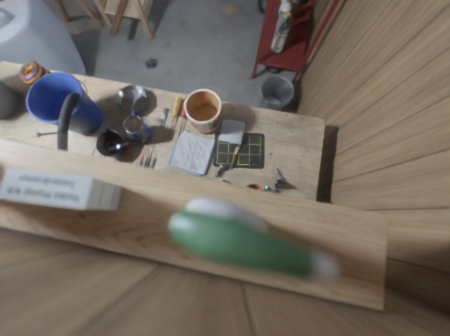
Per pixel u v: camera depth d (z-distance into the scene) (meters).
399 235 0.564
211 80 2.037
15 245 0.297
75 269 0.257
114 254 0.353
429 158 0.522
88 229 0.367
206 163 0.939
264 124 0.986
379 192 0.670
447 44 0.535
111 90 1.029
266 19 1.419
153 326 0.174
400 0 0.755
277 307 0.270
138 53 2.102
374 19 0.902
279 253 0.108
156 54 2.098
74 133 0.989
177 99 0.986
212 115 0.978
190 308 0.219
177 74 2.053
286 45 1.853
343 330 0.242
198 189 0.378
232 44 2.110
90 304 0.187
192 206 0.220
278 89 1.886
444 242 0.449
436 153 0.507
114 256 0.342
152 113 1.003
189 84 2.031
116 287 0.232
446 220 0.454
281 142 0.969
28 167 0.390
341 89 1.085
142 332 0.163
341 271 0.350
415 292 0.491
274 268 0.108
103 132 0.988
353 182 0.820
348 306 0.335
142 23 1.963
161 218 0.369
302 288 0.346
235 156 0.947
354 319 0.284
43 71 0.938
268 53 1.840
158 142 0.975
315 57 1.651
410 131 0.596
